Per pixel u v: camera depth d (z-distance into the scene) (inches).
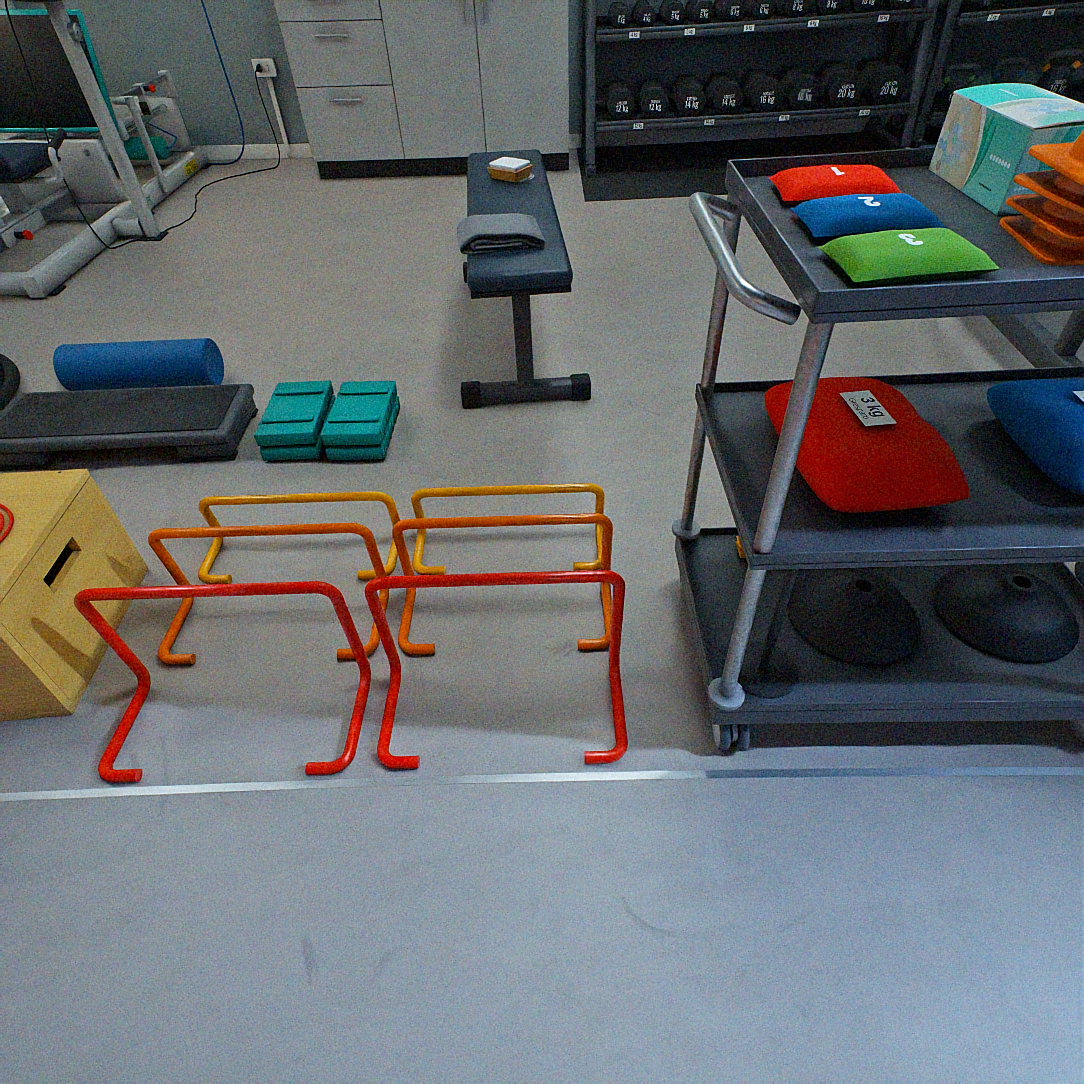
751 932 40.99
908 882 42.78
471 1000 39.02
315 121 145.24
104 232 125.55
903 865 43.50
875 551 35.64
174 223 135.70
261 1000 39.50
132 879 44.63
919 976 39.26
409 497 71.78
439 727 51.64
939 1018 37.88
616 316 100.70
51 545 52.59
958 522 38.03
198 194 148.60
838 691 46.49
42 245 128.32
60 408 79.35
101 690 55.38
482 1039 37.73
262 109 161.02
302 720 52.56
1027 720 46.25
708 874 43.39
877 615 48.13
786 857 44.00
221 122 162.82
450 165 152.88
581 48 153.40
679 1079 36.26
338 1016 38.77
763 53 154.47
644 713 51.88
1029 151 30.32
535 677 54.61
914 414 39.96
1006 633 47.71
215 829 46.71
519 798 47.37
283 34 135.63
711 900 42.30
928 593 52.56
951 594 50.69
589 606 59.86
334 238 127.72
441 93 141.91
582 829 45.67
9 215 119.95
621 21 137.08
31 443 74.89
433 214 135.64
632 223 128.14
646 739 50.30
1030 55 156.03
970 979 39.13
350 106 143.43
